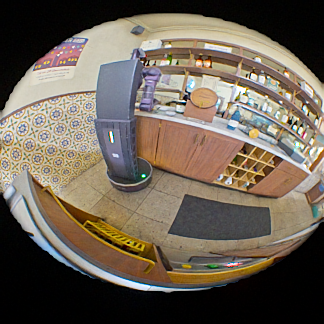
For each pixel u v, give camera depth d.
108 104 0.426
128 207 0.806
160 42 0.438
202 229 0.655
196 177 1.188
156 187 1.111
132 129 0.559
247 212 0.805
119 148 0.619
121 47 0.380
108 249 0.100
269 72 0.331
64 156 0.715
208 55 0.494
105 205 0.751
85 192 0.802
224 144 0.813
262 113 0.674
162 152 1.127
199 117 0.915
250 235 0.466
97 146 1.181
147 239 0.518
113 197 0.867
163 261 0.139
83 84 0.514
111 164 0.749
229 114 1.010
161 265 0.087
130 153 0.646
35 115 0.230
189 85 0.945
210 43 0.346
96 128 0.519
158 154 1.166
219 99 0.940
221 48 0.372
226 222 0.712
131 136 0.574
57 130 0.542
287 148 0.650
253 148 0.750
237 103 0.740
